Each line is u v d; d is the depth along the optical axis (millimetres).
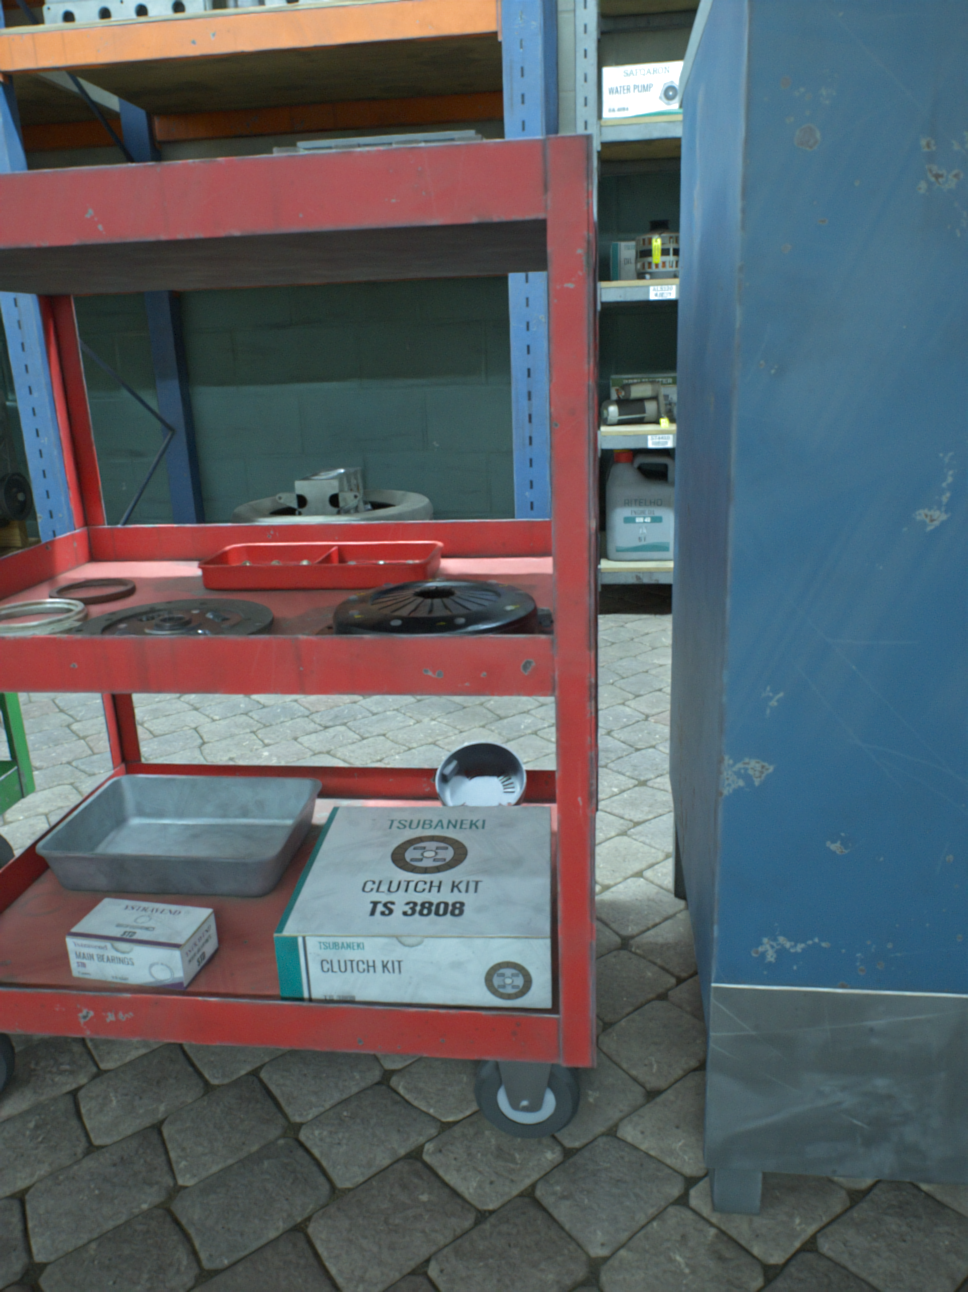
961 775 679
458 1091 977
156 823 1268
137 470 3224
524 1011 889
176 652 756
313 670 747
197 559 1256
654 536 2601
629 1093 966
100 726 1986
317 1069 1014
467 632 791
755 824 709
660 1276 776
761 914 730
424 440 3082
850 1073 759
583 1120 935
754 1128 785
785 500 638
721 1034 762
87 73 2400
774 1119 780
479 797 1263
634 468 2593
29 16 2304
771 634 666
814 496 635
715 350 722
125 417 3176
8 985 955
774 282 600
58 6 2144
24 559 1123
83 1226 841
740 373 618
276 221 653
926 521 631
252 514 2586
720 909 732
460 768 1294
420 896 937
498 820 1081
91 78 2444
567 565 695
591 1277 782
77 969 959
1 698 1356
